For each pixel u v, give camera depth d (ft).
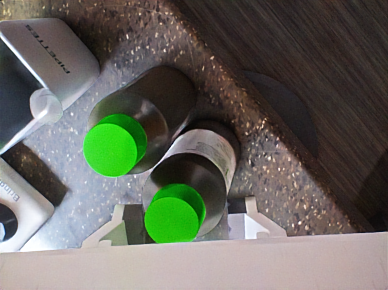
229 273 0.724
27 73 1.221
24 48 0.932
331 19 3.890
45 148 1.285
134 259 0.763
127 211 0.922
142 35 1.165
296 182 1.196
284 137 1.181
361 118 4.049
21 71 1.219
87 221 1.321
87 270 0.751
